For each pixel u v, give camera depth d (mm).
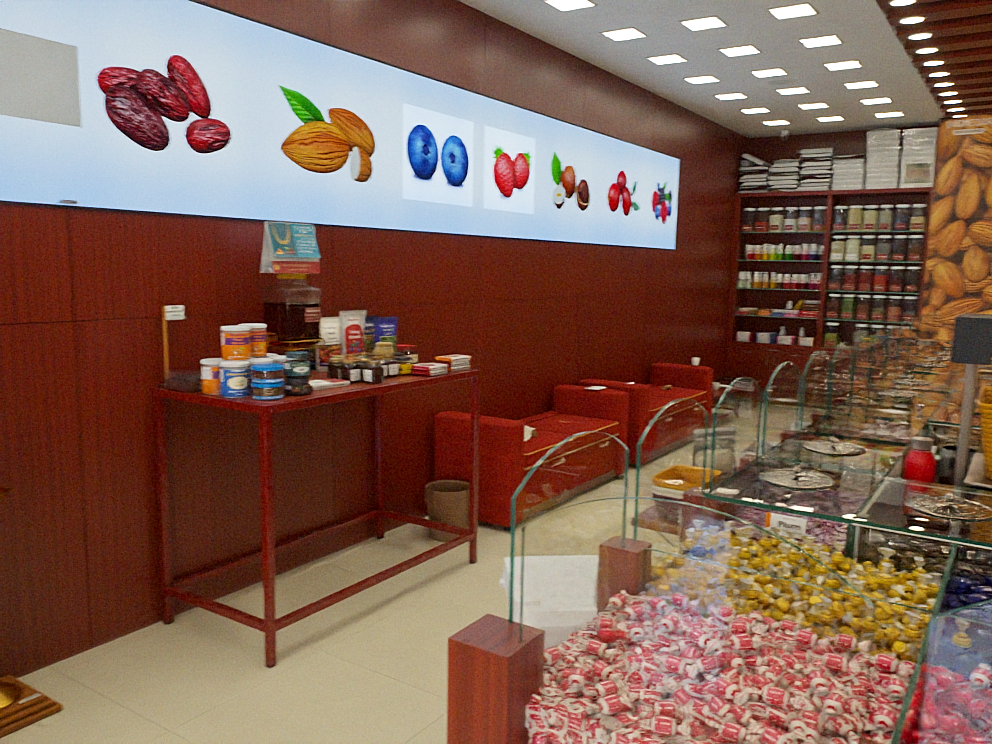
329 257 3735
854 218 7938
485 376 4903
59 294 2720
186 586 3190
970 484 1881
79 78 2710
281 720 2500
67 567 2831
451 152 4423
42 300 2675
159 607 3154
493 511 4301
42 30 2600
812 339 8263
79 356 2796
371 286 3989
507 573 2014
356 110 3793
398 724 2490
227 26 3169
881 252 7831
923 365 4193
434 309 4425
